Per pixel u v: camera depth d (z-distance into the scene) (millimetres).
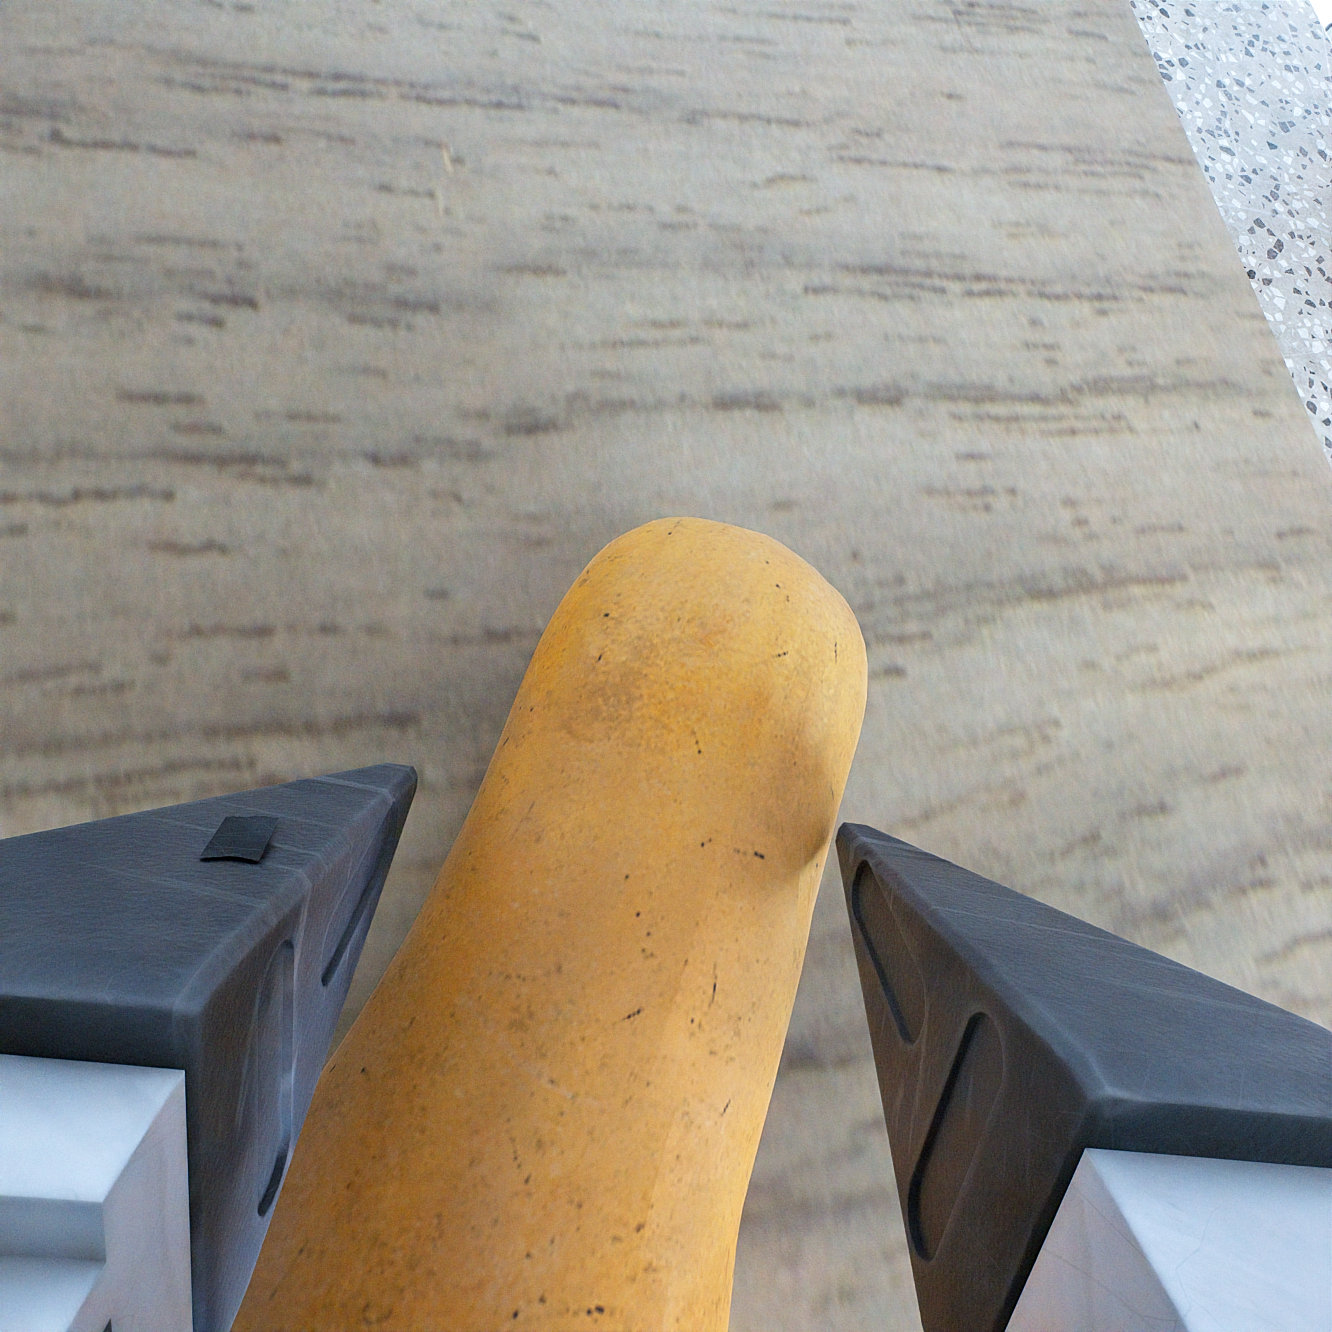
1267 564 194
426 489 155
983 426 188
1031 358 197
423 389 161
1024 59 229
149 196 160
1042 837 162
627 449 167
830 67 211
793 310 186
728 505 168
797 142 201
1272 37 259
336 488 151
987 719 166
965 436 186
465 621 149
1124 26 243
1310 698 186
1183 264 218
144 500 143
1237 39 255
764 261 188
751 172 195
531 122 185
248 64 174
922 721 163
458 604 150
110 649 135
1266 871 170
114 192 159
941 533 177
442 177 176
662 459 168
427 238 171
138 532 141
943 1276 69
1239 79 249
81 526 140
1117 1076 55
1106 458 193
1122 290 211
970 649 170
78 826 69
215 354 154
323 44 179
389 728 141
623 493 164
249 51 175
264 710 138
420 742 142
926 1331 71
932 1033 78
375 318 163
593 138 188
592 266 178
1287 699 184
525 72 189
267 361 155
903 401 185
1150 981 72
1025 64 228
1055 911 88
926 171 208
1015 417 191
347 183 170
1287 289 226
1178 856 167
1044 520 184
